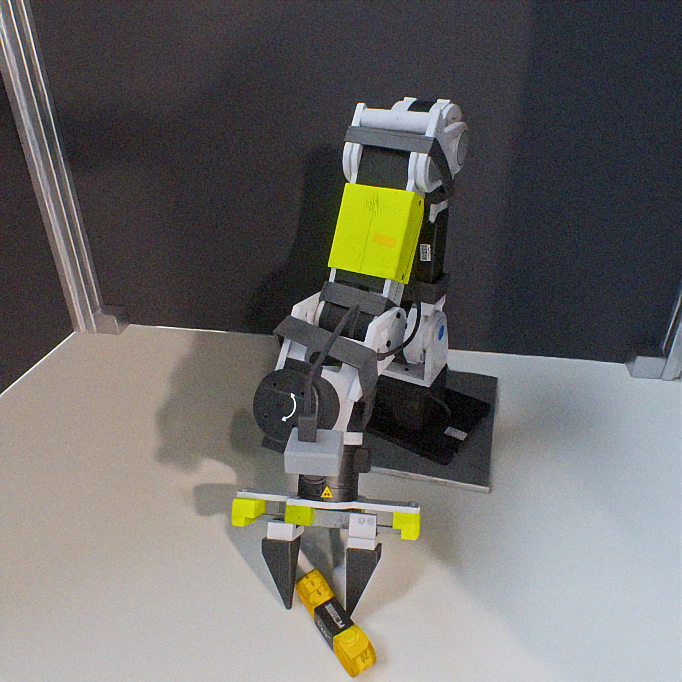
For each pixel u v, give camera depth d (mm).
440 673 442
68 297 890
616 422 709
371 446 660
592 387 776
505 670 443
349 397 453
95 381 800
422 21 654
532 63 656
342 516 484
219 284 878
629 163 692
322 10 666
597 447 669
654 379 791
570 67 652
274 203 796
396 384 654
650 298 773
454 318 838
